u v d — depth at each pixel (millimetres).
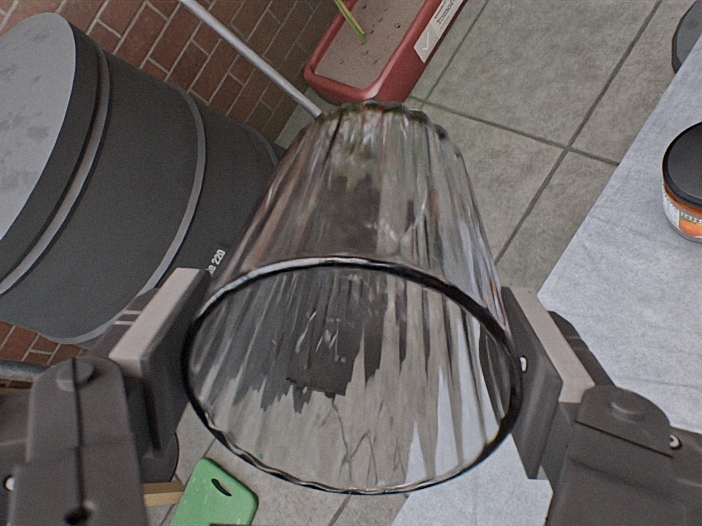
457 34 1505
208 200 906
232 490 1382
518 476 405
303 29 1653
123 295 857
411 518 437
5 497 74
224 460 1462
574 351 98
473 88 1417
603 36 1265
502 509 403
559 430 83
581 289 424
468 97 1416
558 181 1210
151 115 847
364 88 1452
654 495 56
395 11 1514
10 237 697
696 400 361
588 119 1219
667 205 373
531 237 1202
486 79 1404
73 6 1190
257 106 1661
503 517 401
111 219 784
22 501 51
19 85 780
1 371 1237
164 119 869
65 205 733
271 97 1683
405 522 439
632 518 52
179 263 885
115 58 883
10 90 790
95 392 73
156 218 834
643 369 384
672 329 382
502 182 1284
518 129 1306
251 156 1035
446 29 1512
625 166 436
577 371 85
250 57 1230
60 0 1168
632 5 1251
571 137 1227
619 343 397
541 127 1275
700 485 69
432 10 1435
